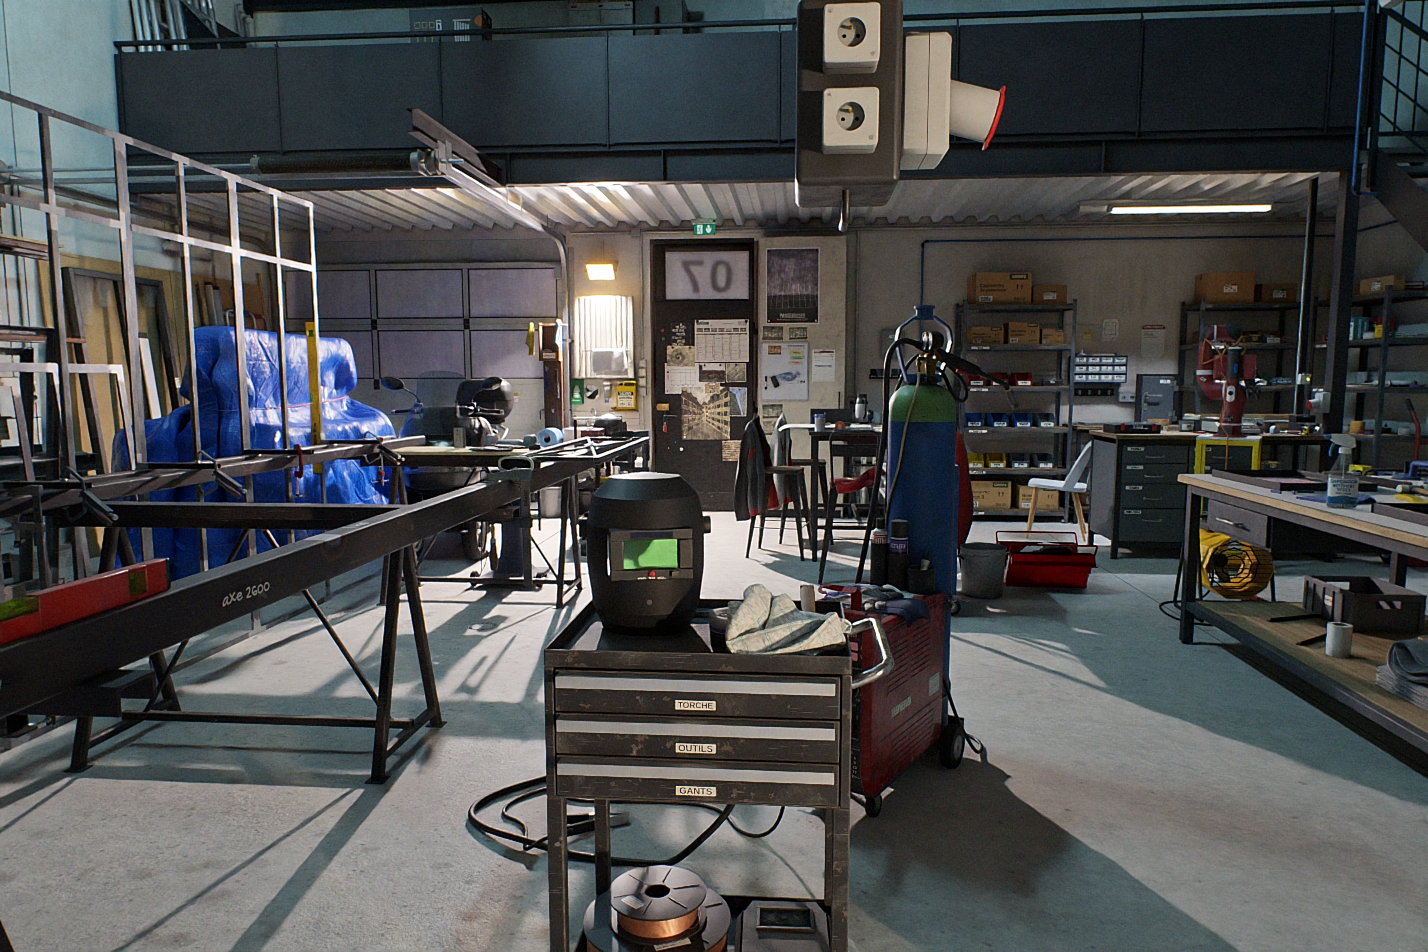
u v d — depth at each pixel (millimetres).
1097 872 2503
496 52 7020
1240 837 2693
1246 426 6792
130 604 1443
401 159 5795
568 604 5487
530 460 3443
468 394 8230
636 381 9208
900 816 2824
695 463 9262
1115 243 8679
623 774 1611
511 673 4200
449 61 7057
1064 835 2706
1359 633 4033
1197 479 4420
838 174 1332
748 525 8452
